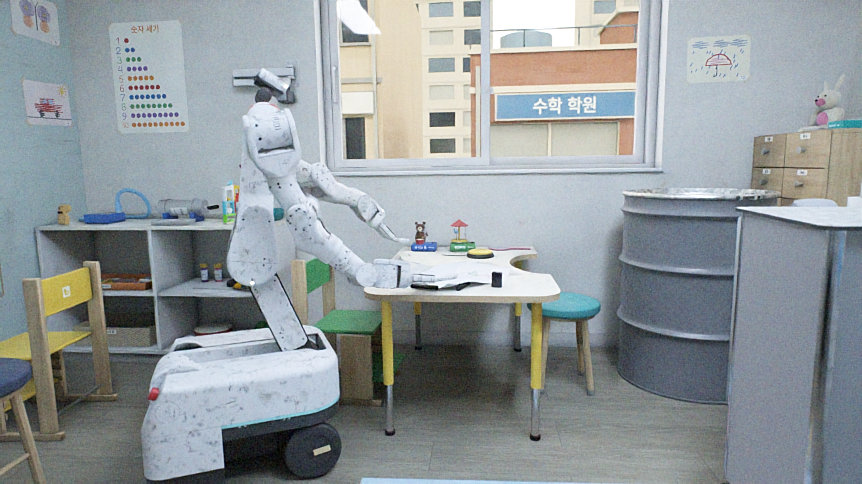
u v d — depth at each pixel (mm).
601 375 2544
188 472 1577
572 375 2550
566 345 2941
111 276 3031
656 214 2228
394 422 2112
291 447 1697
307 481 1726
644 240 2308
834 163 2137
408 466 1803
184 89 2954
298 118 2916
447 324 2999
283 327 1829
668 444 1917
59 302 2071
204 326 3004
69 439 2018
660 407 2205
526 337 2956
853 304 1054
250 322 3090
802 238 1145
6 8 2584
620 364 2551
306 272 2275
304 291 2227
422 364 2719
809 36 2616
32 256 2732
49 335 2242
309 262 2306
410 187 2910
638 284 2359
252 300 3070
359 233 2974
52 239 2812
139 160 3038
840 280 1048
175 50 2928
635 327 2376
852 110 2620
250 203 1718
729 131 2713
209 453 1593
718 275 2137
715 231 2130
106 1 2928
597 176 2807
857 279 1047
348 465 1814
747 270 1420
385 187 2923
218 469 1611
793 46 2629
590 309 2268
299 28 2848
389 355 1965
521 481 1699
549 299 1817
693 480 1699
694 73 2689
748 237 1416
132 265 3111
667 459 1821
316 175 2121
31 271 2726
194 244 3056
